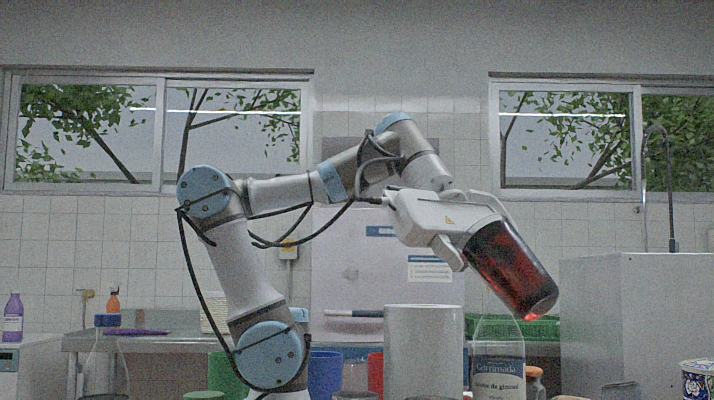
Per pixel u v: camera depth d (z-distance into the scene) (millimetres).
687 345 1994
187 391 3506
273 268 3590
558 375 3544
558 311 3585
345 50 3741
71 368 2932
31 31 3727
